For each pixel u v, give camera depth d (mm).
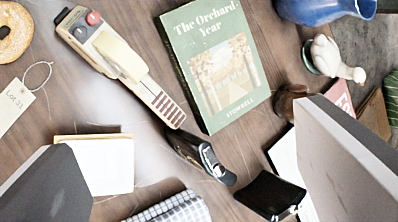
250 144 660
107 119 506
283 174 694
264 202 606
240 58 572
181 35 509
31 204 55
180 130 518
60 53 449
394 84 2099
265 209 583
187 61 523
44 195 60
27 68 428
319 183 65
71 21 380
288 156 690
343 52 1885
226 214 665
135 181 550
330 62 644
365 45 2001
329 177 58
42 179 62
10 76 417
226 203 659
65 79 461
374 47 2065
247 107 600
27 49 423
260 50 629
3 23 380
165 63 537
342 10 502
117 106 510
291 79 684
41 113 451
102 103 497
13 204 51
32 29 406
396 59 2266
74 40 376
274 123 682
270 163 699
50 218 60
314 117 62
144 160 551
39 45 431
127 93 515
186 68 525
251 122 650
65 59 455
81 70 471
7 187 57
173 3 523
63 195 69
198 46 528
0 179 432
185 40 514
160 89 464
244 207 687
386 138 2232
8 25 387
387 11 1777
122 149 491
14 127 433
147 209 555
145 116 537
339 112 62
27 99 435
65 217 67
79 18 369
